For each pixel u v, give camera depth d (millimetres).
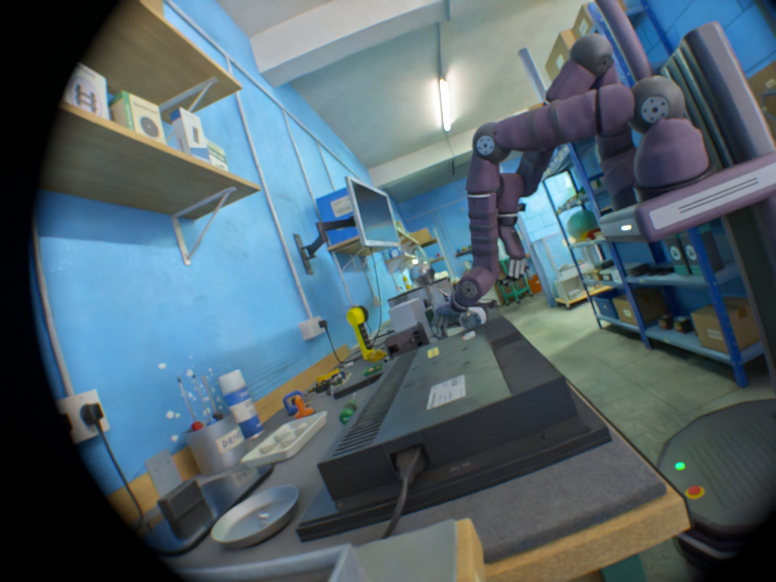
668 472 929
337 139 3835
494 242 939
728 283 1855
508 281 999
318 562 141
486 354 567
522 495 304
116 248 730
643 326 2447
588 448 331
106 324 641
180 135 841
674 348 2279
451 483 336
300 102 2845
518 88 4404
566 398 366
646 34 1741
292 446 609
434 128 4680
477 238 952
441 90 3695
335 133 3813
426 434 369
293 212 1884
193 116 890
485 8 2691
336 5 2085
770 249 729
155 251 851
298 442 634
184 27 1328
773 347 838
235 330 1066
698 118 834
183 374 800
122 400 613
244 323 1124
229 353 998
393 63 2992
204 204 981
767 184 610
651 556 921
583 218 5167
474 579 175
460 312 1000
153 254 841
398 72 3152
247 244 1319
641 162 699
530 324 4664
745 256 850
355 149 4400
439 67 3316
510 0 2689
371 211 1669
